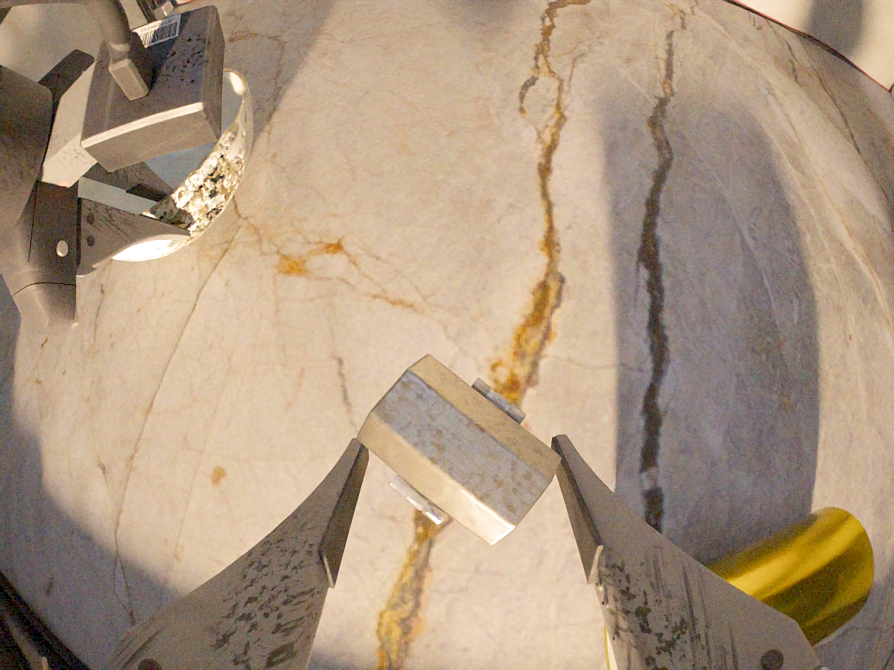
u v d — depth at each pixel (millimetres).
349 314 235
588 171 262
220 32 96
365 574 182
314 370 224
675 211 246
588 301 227
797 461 178
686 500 181
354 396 217
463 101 296
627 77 302
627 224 244
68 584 171
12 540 179
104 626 160
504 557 181
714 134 273
